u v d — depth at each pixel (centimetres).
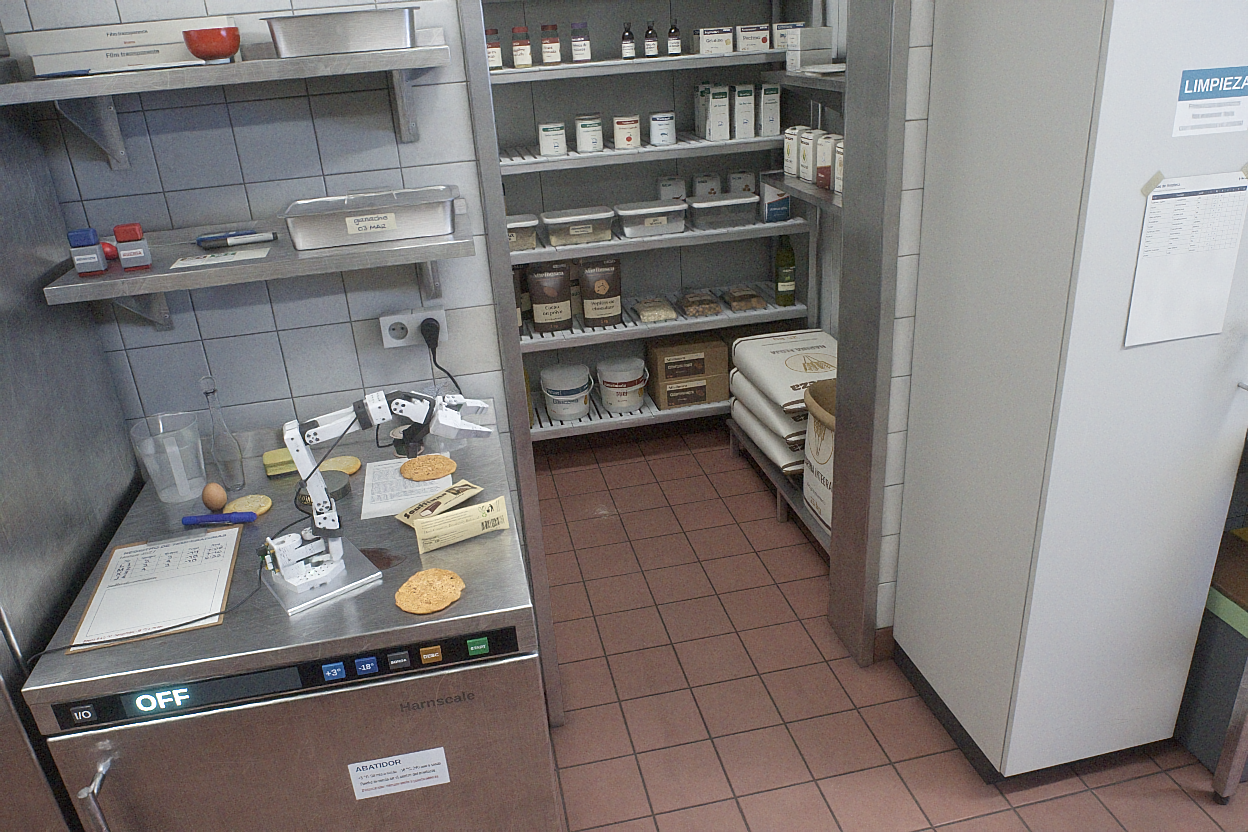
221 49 146.3
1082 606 185.1
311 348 187.5
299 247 159.7
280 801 140.7
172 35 150.9
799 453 318.5
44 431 146.8
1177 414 170.6
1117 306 158.4
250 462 188.4
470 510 152.1
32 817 132.9
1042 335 166.1
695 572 299.3
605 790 216.5
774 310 364.5
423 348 192.3
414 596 138.0
